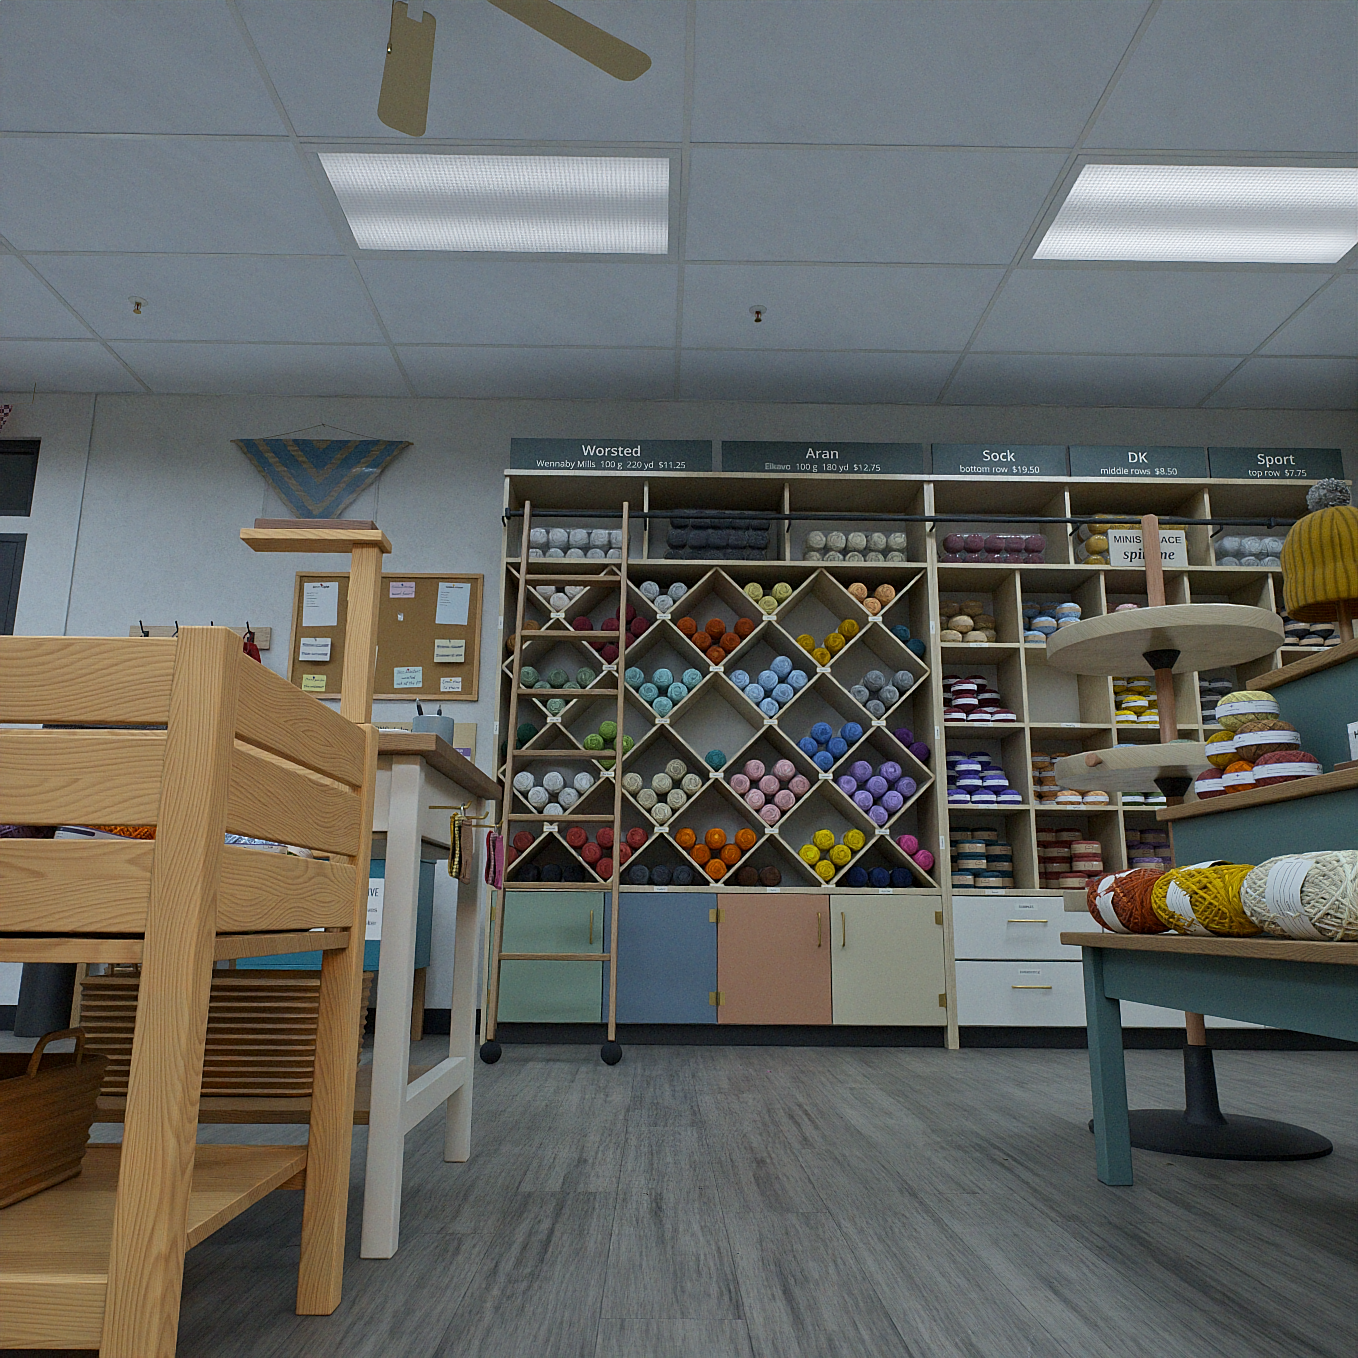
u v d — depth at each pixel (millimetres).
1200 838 1973
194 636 969
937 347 4497
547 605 4432
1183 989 1748
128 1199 869
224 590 4774
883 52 2968
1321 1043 4124
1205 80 3055
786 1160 2170
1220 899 1615
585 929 4129
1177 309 4201
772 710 4379
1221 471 4550
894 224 3704
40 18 2882
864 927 4141
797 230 3741
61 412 4947
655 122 3237
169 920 916
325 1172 1344
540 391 4908
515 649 4078
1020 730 4398
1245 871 1617
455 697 4662
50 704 960
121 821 939
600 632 4103
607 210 3637
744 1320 1308
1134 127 3239
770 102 3154
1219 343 4445
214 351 4584
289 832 1160
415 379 4809
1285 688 1966
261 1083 1674
